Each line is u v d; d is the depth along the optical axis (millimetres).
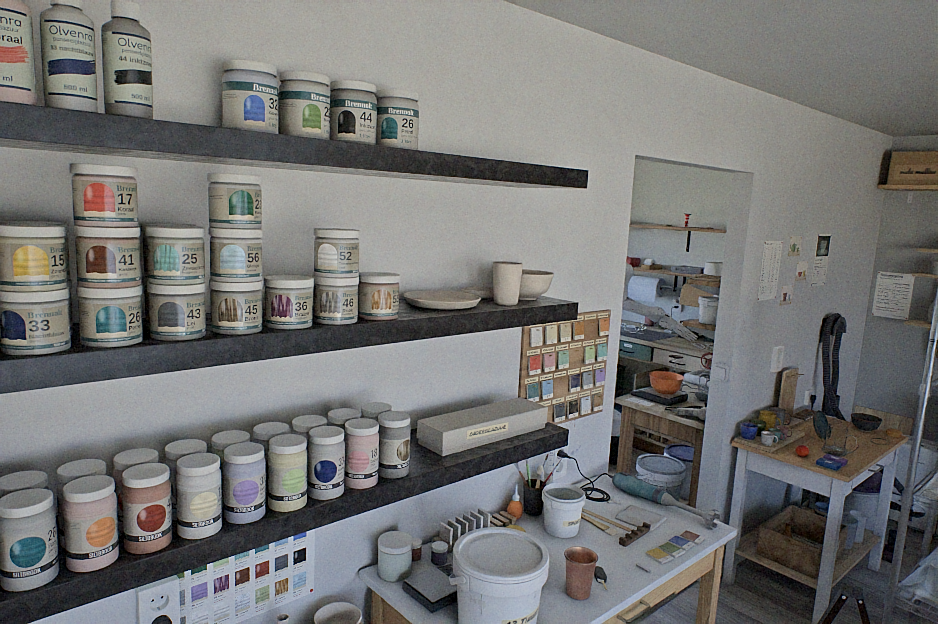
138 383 1299
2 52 877
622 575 1765
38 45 1107
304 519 1306
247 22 1334
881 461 3197
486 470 1648
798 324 3557
